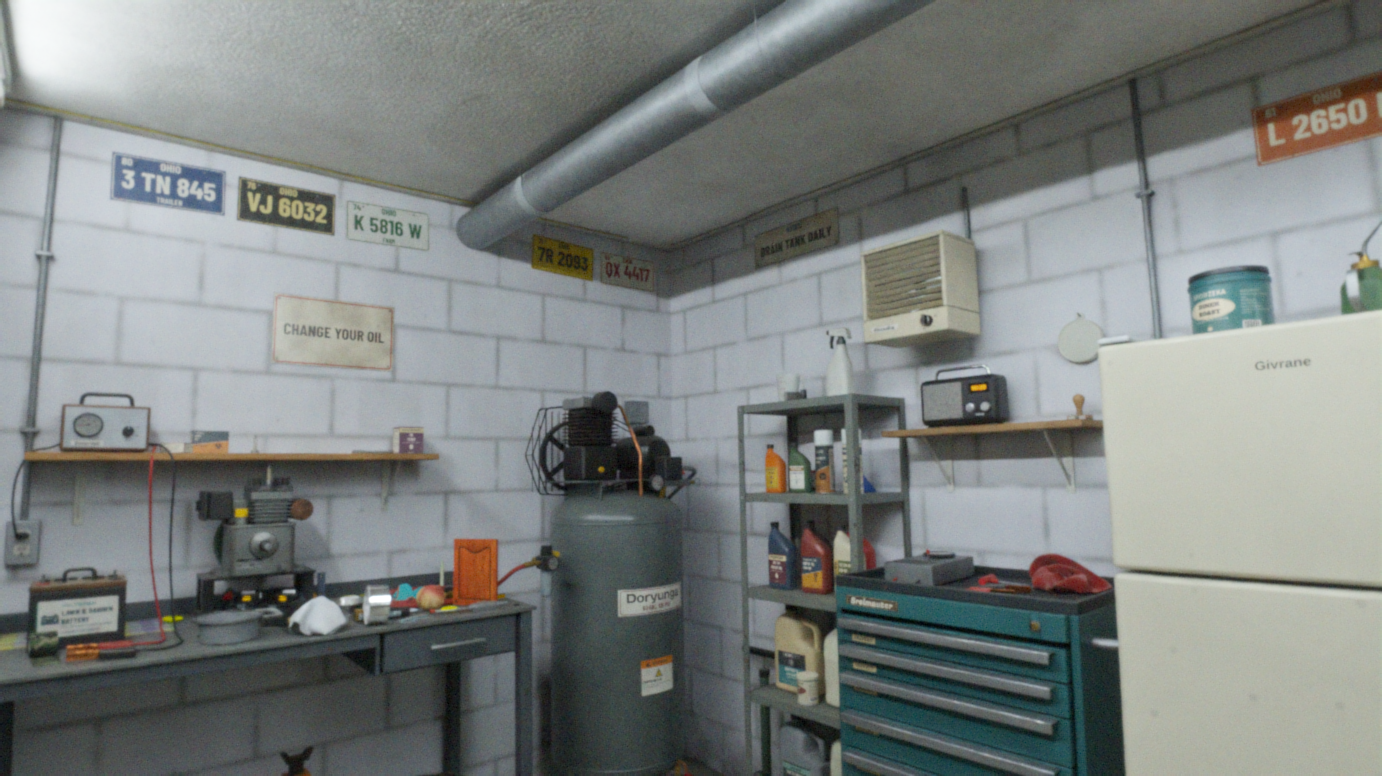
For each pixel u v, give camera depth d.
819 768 2.461
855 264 2.702
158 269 2.202
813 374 2.826
